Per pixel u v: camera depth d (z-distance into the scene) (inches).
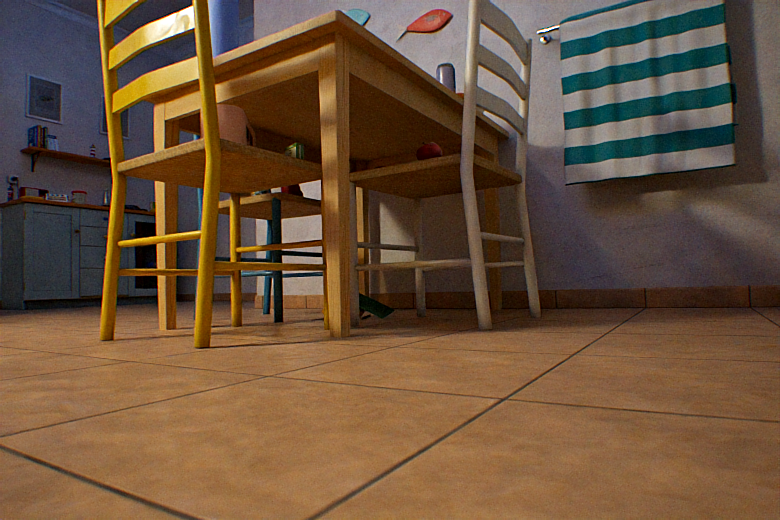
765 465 11.99
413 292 94.38
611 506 10.28
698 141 67.30
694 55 67.47
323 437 15.81
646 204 74.06
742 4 68.01
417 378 25.21
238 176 53.71
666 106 69.52
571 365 27.40
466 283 88.85
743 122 67.79
